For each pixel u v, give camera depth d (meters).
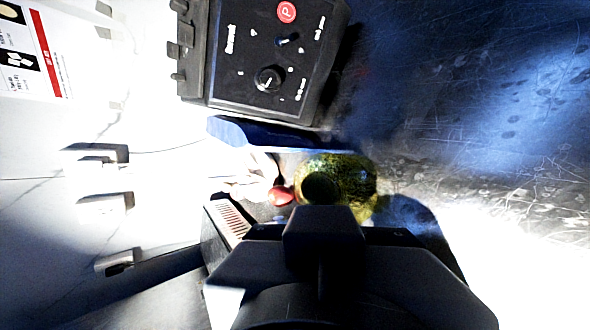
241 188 0.538
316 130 0.318
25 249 0.404
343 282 0.057
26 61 0.292
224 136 0.293
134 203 0.503
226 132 0.284
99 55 0.337
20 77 0.296
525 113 0.144
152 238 0.591
